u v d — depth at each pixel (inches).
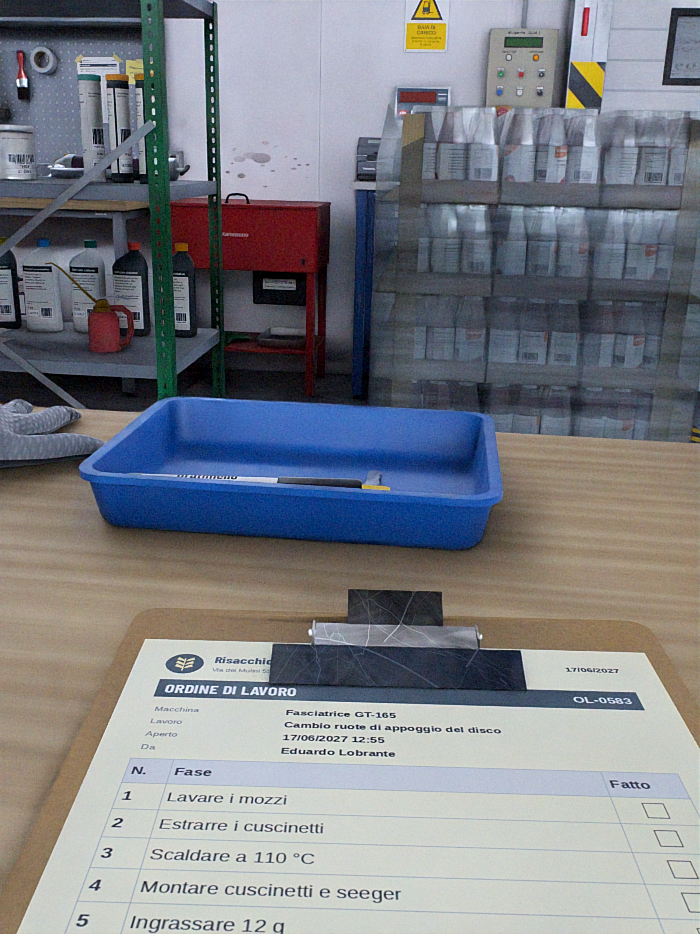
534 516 20.91
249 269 163.26
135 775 11.77
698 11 154.90
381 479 22.70
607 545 19.43
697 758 12.37
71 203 154.98
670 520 20.86
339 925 9.56
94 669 14.36
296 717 13.06
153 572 17.70
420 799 11.46
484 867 10.38
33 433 24.04
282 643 15.02
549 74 160.38
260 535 19.24
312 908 9.76
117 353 87.92
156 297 81.06
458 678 13.95
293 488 18.36
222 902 9.81
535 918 9.70
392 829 10.94
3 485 22.03
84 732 12.62
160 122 76.15
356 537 18.90
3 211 158.64
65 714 13.21
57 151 178.76
